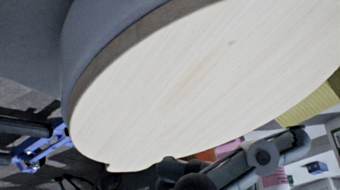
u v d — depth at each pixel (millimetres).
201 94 364
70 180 3124
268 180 776
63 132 2584
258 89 376
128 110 364
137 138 420
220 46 304
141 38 281
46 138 2294
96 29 309
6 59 436
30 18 389
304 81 379
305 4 279
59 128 2311
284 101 409
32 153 2518
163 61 307
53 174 3171
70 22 352
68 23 356
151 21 279
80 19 333
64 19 400
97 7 315
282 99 404
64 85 353
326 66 362
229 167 220
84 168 3181
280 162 226
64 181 3353
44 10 384
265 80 363
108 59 300
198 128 427
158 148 454
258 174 219
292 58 339
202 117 406
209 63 322
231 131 451
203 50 305
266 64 340
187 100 369
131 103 354
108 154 442
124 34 292
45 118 2385
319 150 878
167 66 314
